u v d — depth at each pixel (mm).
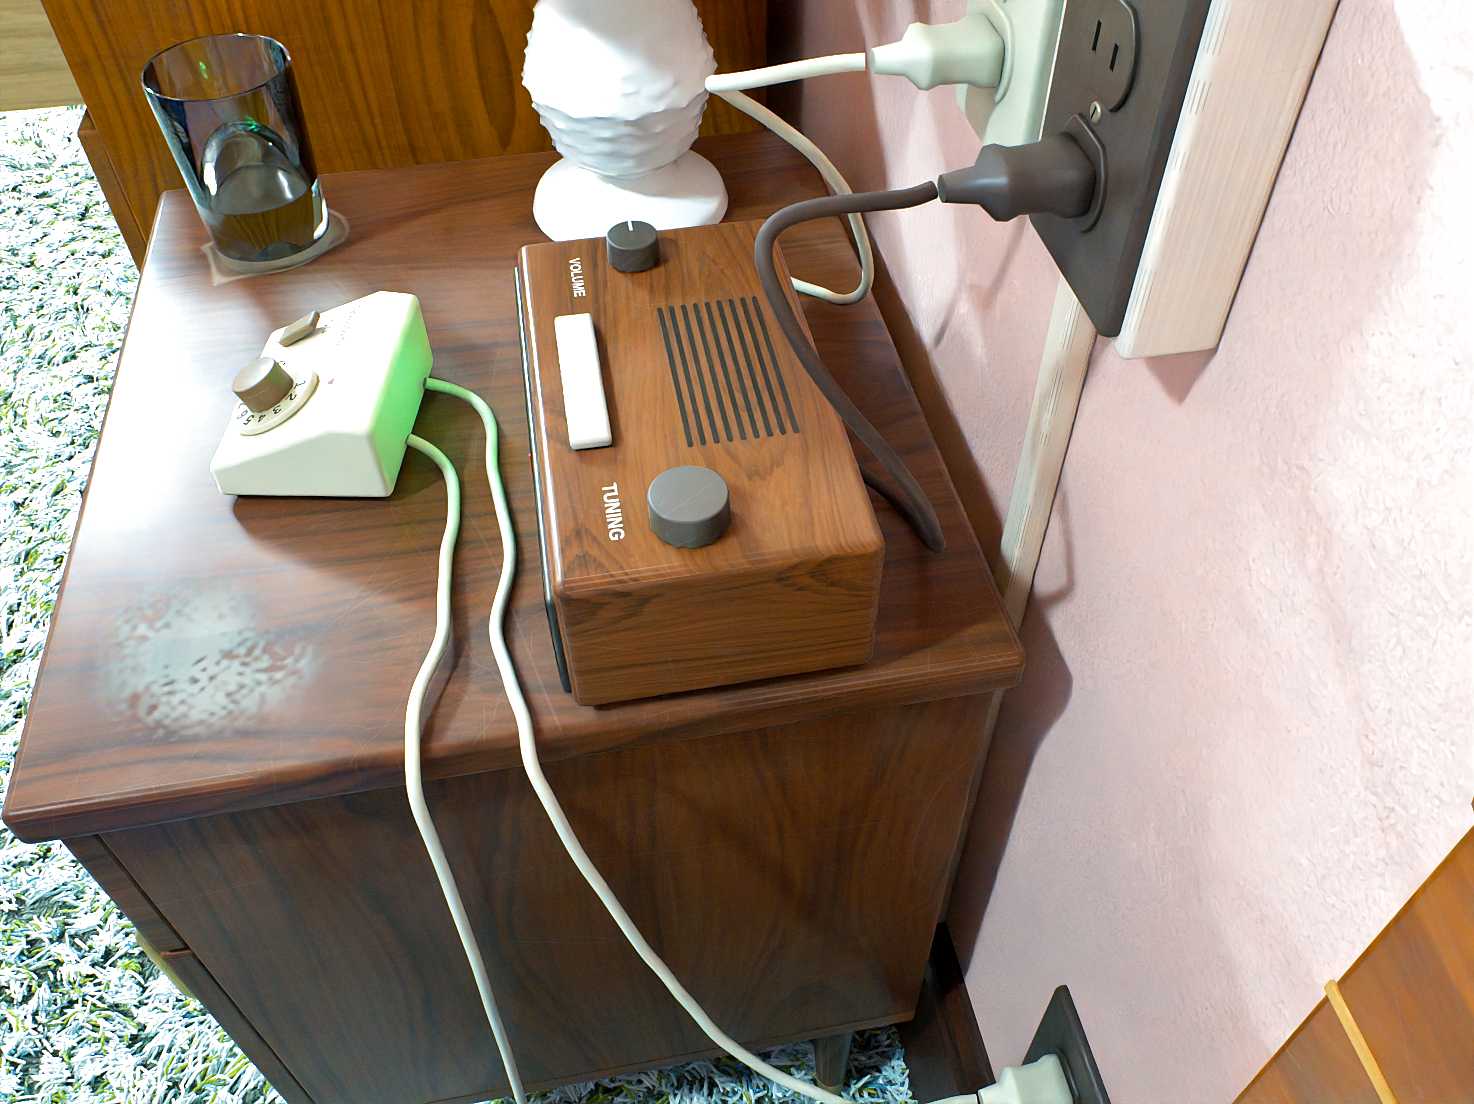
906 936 702
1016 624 586
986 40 406
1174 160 322
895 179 697
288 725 474
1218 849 420
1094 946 553
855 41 741
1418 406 288
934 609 510
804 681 486
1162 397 415
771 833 584
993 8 412
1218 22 294
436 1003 653
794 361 499
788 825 581
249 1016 624
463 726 473
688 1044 762
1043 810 597
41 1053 973
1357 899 342
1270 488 356
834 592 445
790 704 485
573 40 608
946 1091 819
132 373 619
